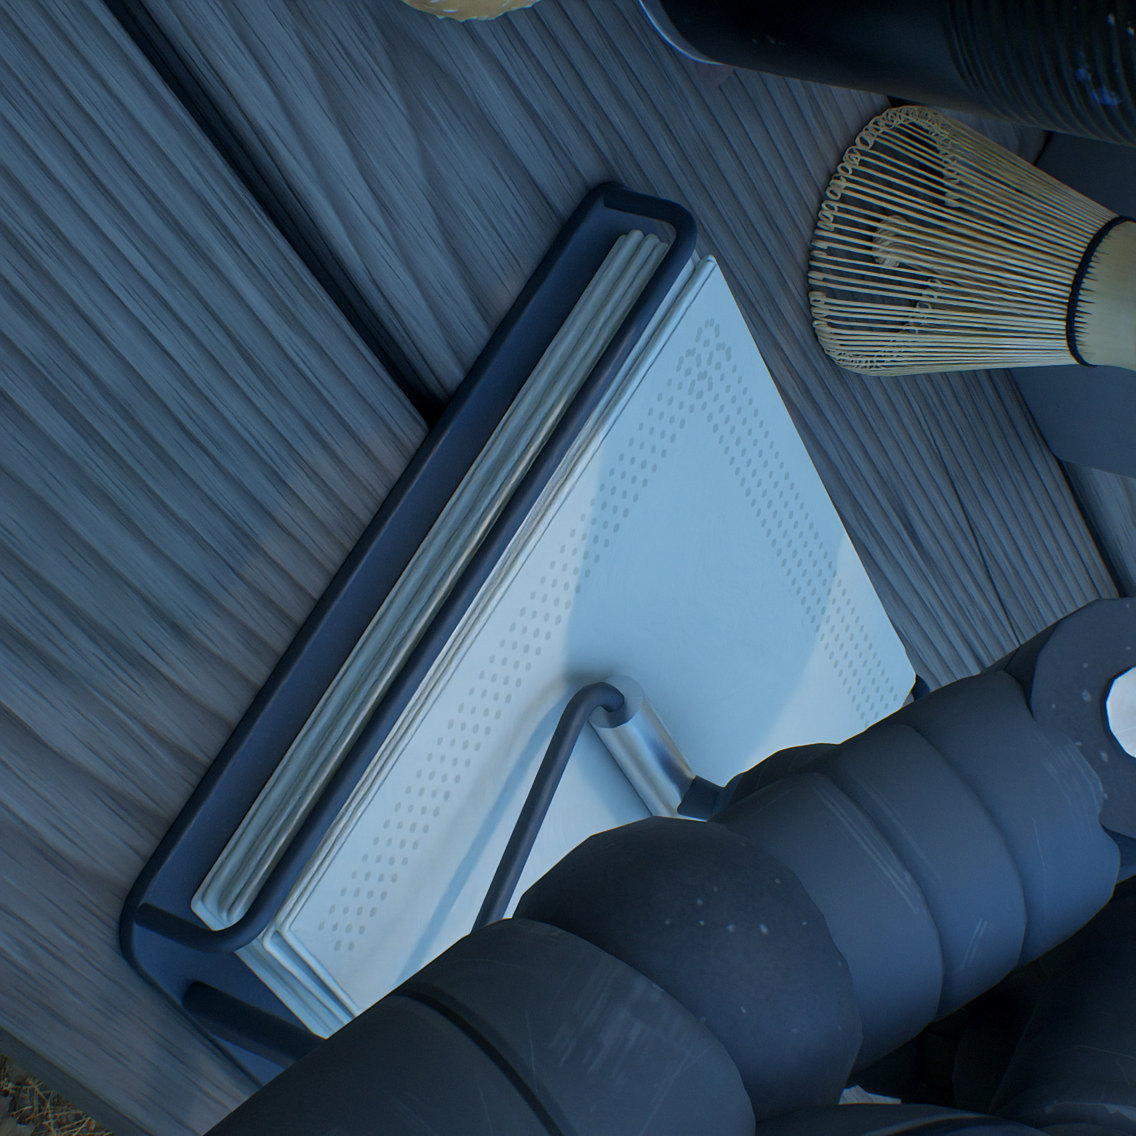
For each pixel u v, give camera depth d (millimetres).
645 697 594
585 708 579
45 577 499
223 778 545
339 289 557
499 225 575
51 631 503
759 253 654
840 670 680
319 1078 165
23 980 521
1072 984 195
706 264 591
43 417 488
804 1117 174
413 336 564
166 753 536
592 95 588
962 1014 243
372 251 546
